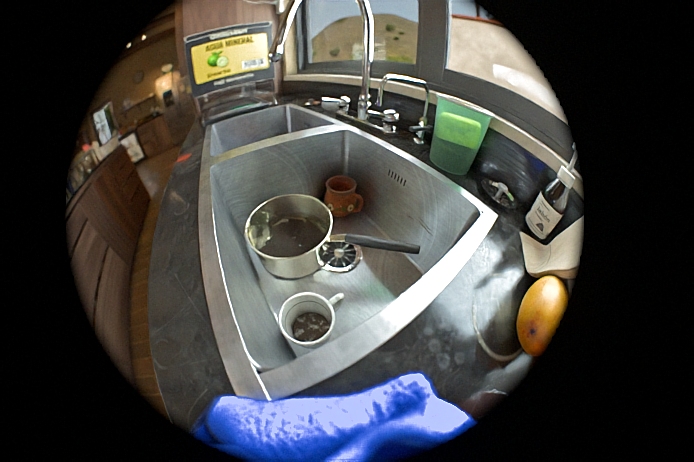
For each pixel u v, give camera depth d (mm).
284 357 205
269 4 632
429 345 109
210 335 117
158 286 142
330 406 62
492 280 141
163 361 86
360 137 421
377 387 70
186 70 884
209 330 120
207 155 373
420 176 313
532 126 200
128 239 1089
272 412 58
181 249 182
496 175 280
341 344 117
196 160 365
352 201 481
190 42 373
